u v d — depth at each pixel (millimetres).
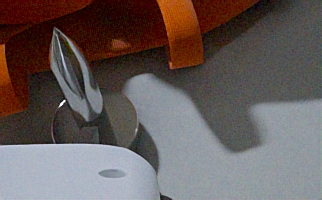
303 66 473
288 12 500
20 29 483
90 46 481
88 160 126
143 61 489
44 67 476
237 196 426
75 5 489
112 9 511
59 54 346
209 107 463
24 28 484
